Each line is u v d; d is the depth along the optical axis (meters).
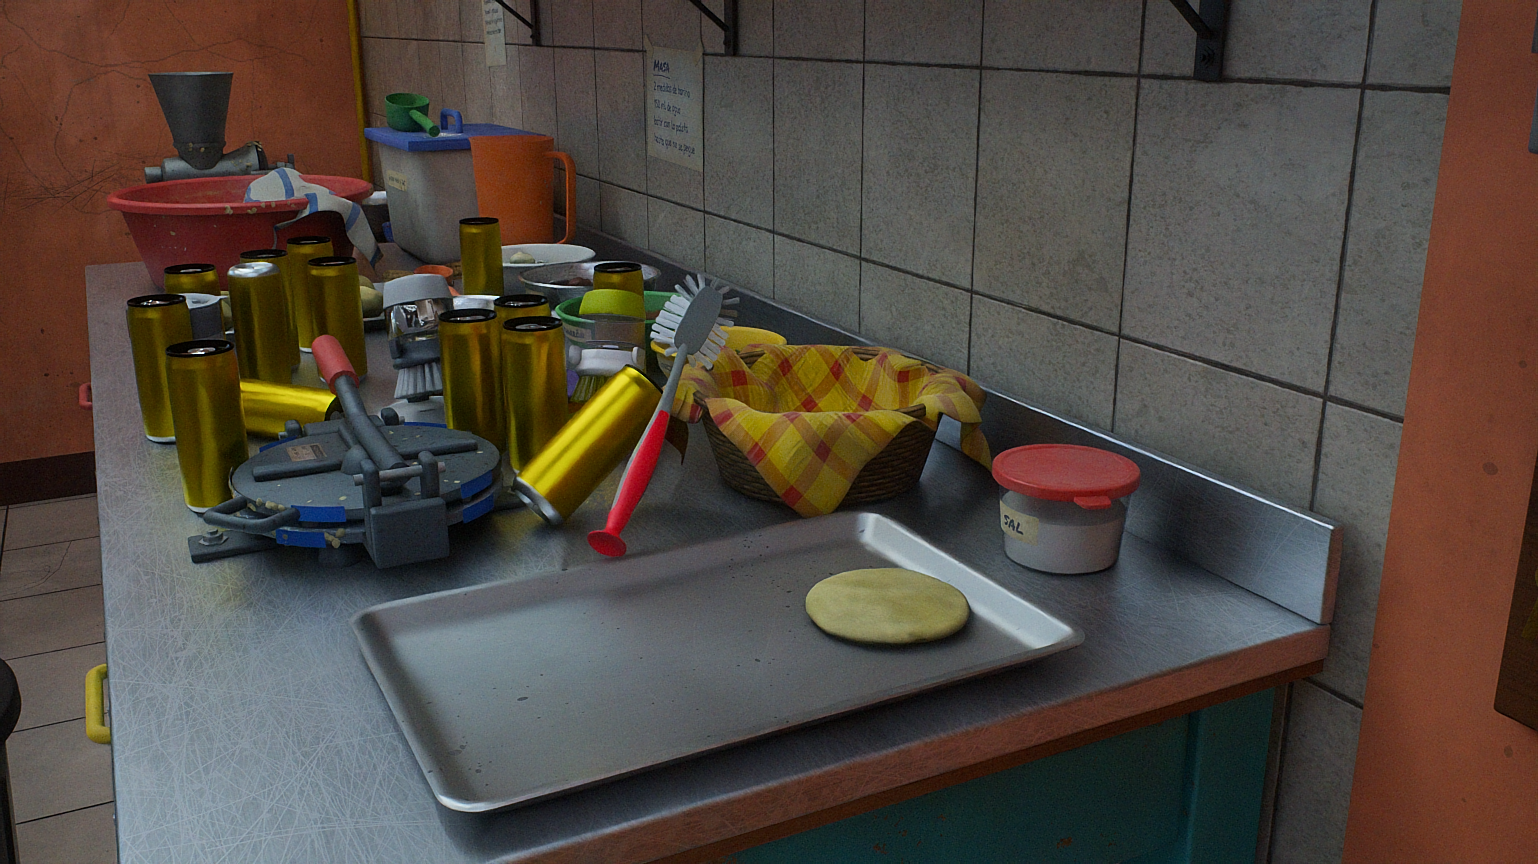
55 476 3.563
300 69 3.582
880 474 1.062
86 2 3.316
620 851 0.650
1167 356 0.996
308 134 3.634
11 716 1.454
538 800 0.659
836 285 1.436
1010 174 1.137
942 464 1.175
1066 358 1.103
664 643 0.836
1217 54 0.903
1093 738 0.789
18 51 3.277
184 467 1.048
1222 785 0.901
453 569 0.953
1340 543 0.845
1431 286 0.789
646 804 0.666
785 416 1.015
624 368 1.053
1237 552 0.915
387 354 1.569
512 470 1.162
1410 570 0.829
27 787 2.226
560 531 1.023
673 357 1.340
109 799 2.191
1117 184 1.020
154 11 3.390
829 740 0.725
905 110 1.270
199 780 0.689
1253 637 0.844
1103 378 1.065
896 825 0.785
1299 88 0.856
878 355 1.212
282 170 2.176
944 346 1.264
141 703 0.767
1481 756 0.801
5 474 3.506
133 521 1.046
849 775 0.706
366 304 1.715
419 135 2.114
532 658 0.817
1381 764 0.869
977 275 1.200
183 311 1.220
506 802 0.634
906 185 1.286
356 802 0.669
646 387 1.038
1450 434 0.791
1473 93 0.749
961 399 1.069
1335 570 0.850
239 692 0.779
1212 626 0.860
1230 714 0.886
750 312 1.565
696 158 1.720
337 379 1.080
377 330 1.691
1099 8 1.012
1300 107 0.857
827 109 1.403
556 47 2.166
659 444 0.967
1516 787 0.783
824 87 1.402
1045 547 0.933
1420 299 0.797
